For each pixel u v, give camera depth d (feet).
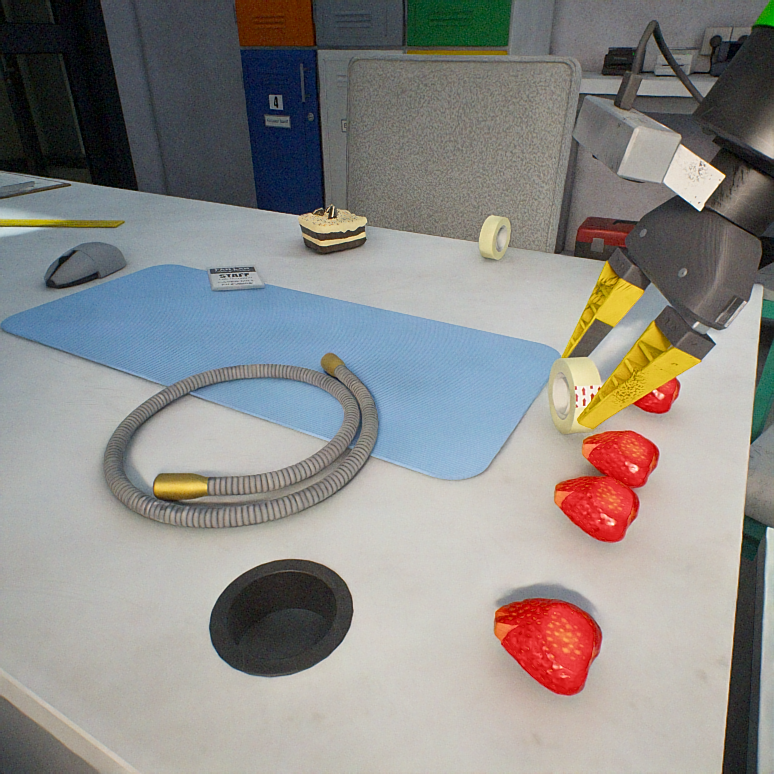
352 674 0.904
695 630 0.972
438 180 3.516
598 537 1.110
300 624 3.879
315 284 2.376
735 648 1.799
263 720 0.843
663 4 7.090
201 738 0.821
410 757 0.799
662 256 1.234
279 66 8.157
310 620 3.906
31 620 0.990
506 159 3.245
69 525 1.186
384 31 7.259
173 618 0.993
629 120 1.003
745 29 6.714
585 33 7.602
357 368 1.736
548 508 1.228
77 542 1.145
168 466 1.351
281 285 2.367
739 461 1.365
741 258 1.105
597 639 0.866
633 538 1.153
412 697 0.872
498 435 1.438
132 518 1.203
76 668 0.914
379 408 1.545
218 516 1.154
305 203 8.911
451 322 2.050
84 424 1.501
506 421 1.491
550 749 0.808
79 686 0.888
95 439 1.444
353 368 1.736
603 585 1.053
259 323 2.017
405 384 1.654
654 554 1.117
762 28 1.033
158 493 1.222
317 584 1.074
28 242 2.886
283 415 1.516
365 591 1.042
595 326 1.446
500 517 1.204
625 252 1.441
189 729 0.832
